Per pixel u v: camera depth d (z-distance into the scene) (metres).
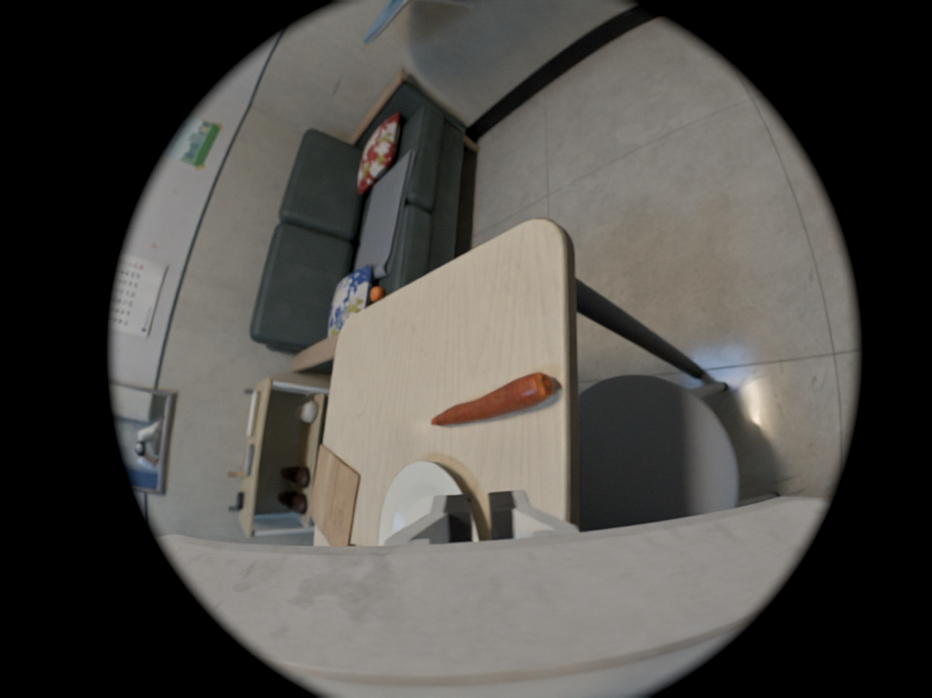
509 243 0.362
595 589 0.060
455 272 0.429
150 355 1.206
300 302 1.485
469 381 0.365
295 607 0.056
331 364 1.407
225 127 1.491
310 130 1.635
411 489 0.387
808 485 0.603
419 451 0.408
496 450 0.316
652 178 1.029
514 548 0.075
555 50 1.339
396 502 0.401
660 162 1.016
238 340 1.478
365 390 0.558
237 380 1.453
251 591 0.059
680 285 0.910
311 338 1.489
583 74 1.347
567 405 0.274
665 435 0.467
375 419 0.510
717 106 0.891
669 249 0.951
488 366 0.348
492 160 1.719
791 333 0.690
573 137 1.322
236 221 1.520
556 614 0.054
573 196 1.264
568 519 0.253
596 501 0.522
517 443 0.300
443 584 0.064
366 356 0.582
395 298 0.543
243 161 1.559
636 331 0.508
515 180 1.544
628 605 0.054
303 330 1.474
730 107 0.858
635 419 0.505
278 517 1.483
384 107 1.564
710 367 0.815
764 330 0.736
